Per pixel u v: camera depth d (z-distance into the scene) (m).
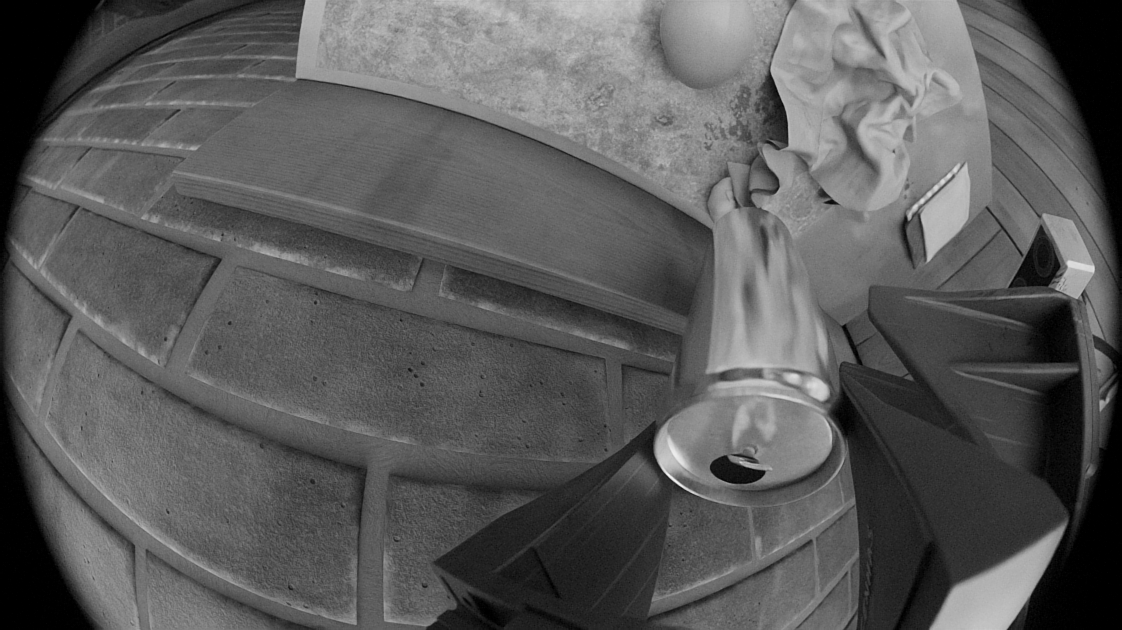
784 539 0.168
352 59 0.149
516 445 0.134
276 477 0.077
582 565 0.058
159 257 0.074
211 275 0.095
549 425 0.147
